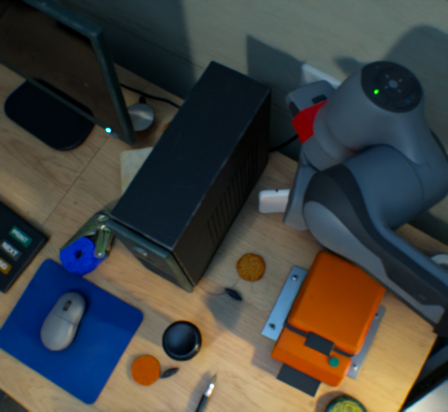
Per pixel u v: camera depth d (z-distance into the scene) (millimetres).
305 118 668
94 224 983
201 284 979
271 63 916
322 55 810
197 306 966
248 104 770
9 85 1152
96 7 1117
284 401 901
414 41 665
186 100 778
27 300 984
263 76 972
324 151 656
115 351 943
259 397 906
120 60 1302
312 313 826
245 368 924
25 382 937
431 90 729
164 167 745
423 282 490
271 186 1034
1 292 996
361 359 912
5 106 1115
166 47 1096
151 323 961
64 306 941
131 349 947
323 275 845
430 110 769
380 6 648
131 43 1177
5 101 1121
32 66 930
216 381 920
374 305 825
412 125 550
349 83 570
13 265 997
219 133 757
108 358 940
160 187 735
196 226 760
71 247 983
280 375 885
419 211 578
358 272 843
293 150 1177
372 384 901
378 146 590
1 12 809
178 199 727
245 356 931
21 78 1156
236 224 1013
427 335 922
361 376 907
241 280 977
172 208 724
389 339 925
